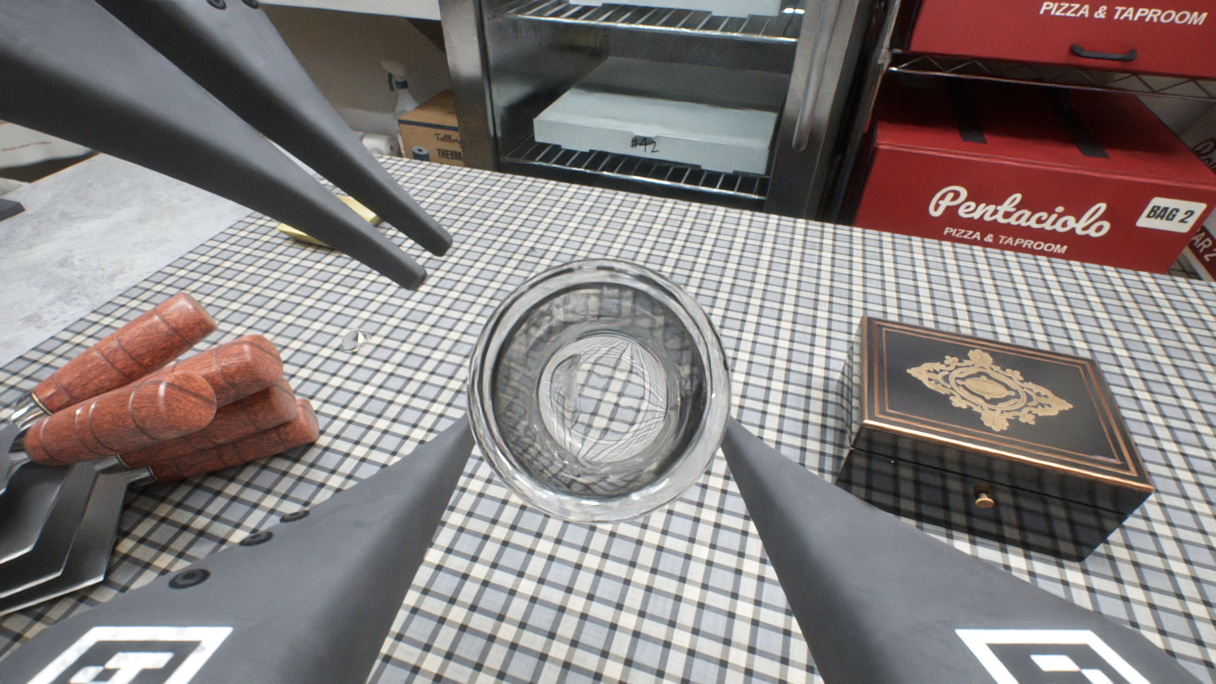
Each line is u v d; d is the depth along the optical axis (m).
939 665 0.073
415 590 0.350
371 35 1.742
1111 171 0.914
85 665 0.070
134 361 0.372
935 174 0.982
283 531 0.103
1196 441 0.440
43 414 0.355
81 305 0.563
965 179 0.972
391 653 0.323
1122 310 0.562
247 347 0.341
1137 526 0.385
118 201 0.723
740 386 0.482
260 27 0.164
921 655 0.075
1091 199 0.929
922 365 0.387
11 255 0.629
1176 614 0.341
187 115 0.136
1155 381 0.489
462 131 0.984
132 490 0.403
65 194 0.737
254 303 0.565
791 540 0.111
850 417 0.387
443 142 1.550
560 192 0.745
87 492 0.356
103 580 0.354
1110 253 0.968
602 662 0.320
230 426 0.371
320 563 0.093
